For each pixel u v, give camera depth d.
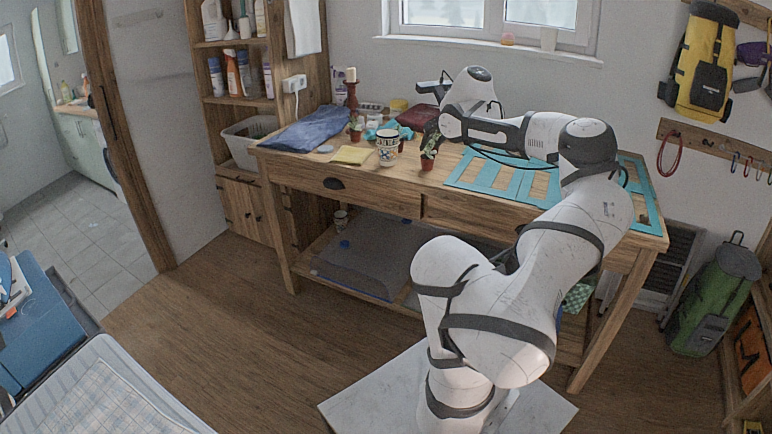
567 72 1.398
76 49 2.558
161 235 1.991
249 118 2.212
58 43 2.679
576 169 0.553
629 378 1.390
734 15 0.779
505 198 1.091
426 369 0.759
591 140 0.520
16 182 2.905
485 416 0.573
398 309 1.620
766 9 0.781
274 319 1.816
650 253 0.944
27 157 2.991
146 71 1.657
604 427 1.210
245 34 1.570
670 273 1.479
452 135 0.880
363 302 1.922
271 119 2.225
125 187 1.751
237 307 1.880
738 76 1.005
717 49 0.860
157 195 1.927
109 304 1.831
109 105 1.545
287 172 1.498
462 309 0.435
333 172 1.337
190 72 1.923
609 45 1.254
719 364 1.321
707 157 1.233
